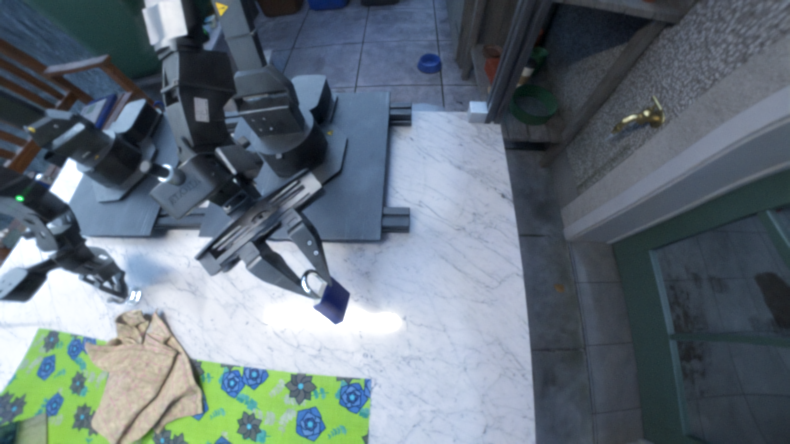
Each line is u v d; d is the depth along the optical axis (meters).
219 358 0.409
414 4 1.986
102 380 0.395
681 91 0.555
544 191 1.279
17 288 0.264
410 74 1.633
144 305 0.447
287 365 0.403
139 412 0.348
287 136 0.409
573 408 0.928
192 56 0.197
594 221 0.965
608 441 0.868
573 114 1.093
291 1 1.908
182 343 0.420
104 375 0.398
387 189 0.509
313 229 0.278
